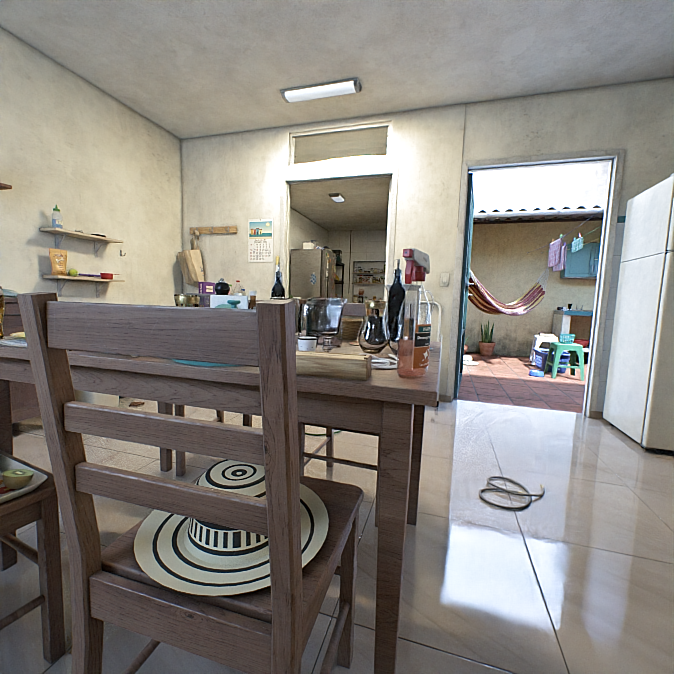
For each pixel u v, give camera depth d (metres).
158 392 0.879
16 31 2.309
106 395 2.691
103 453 1.987
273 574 0.448
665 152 2.612
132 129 3.253
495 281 6.314
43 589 0.839
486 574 1.183
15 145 2.394
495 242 6.257
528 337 6.236
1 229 2.348
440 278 3.158
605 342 2.828
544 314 6.128
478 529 1.419
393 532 0.715
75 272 2.752
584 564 1.243
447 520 1.471
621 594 1.118
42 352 0.484
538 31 2.171
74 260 2.820
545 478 1.858
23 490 0.770
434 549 1.295
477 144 2.981
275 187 3.558
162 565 0.586
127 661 0.867
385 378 0.712
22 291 2.486
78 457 0.539
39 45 2.433
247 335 0.395
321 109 3.139
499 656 0.908
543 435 2.477
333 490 0.842
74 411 0.505
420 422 1.380
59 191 2.680
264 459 0.417
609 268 2.770
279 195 3.553
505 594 1.104
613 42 2.242
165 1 2.036
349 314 1.817
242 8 2.068
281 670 0.467
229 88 2.866
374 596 1.081
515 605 1.064
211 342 0.410
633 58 2.379
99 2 2.057
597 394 2.873
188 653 0.891
